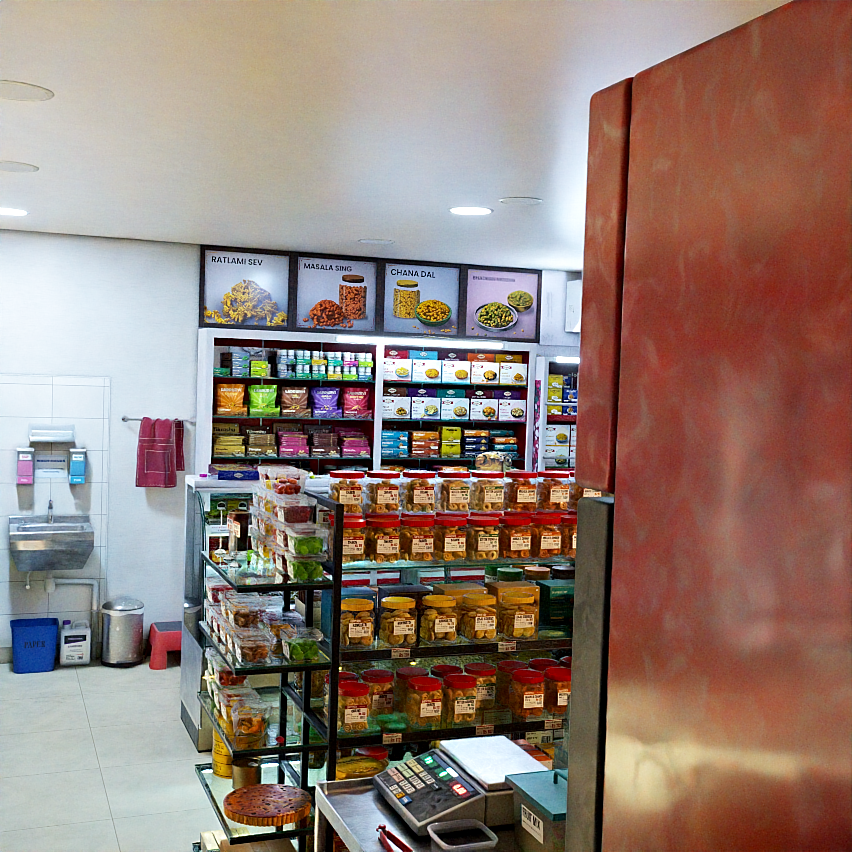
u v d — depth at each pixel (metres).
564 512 3.899
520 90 3.080
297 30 2.614
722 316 0.509
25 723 5.661
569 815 0.641
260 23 2.573
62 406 6.807
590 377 0.621
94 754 5.236
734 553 0.498
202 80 3.092
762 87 0.485
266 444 7.035
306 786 3.751
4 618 6.755
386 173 4.391
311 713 3.723
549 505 3.867
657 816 0.553
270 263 7.209
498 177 4.398
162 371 7.014
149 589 7.058
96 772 5.006
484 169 4.242
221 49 2.790
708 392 0.518
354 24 2.555
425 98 3.201
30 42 2.799
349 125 3.576
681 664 0.535
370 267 7.453
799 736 0.457
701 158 0.526
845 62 0.438
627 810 0.579
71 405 6.825
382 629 3.567
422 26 2.552
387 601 3.535
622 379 0.589
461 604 3.777
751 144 0.491
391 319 7.525
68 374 6.815
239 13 2.508
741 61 0.499
